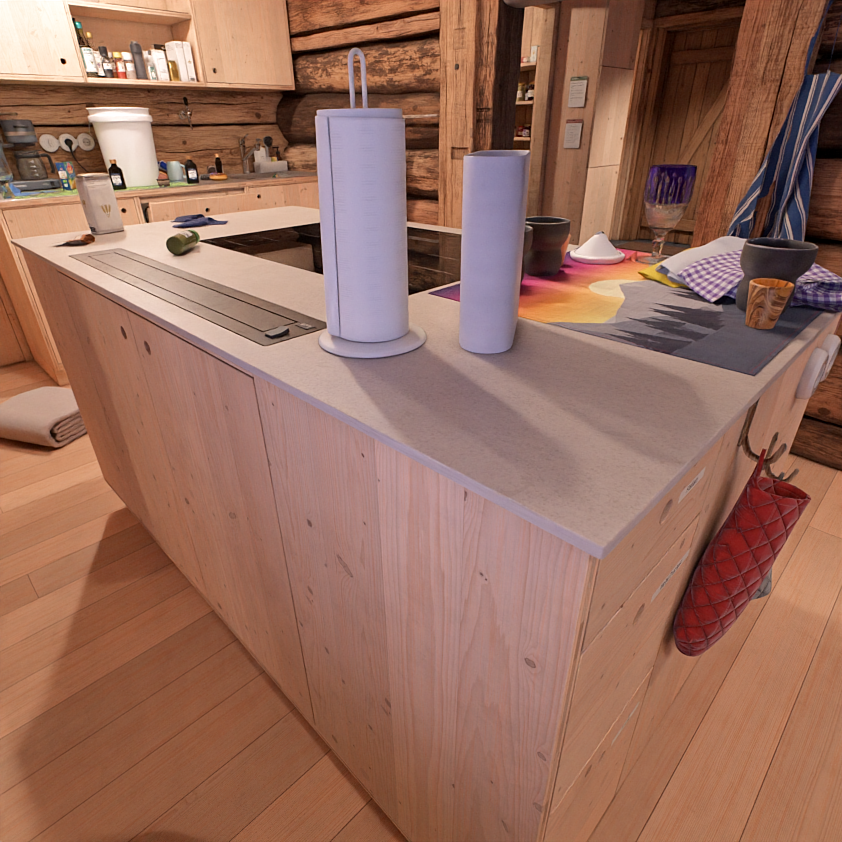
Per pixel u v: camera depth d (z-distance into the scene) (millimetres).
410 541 563
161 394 1019
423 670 646
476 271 629
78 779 1098
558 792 593
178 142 3330
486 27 2369
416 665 655
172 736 1173
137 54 2802
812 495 1891
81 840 1003
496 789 621
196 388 868
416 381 605
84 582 1581
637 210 5945
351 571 693
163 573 1608
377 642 713
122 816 1037
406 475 525
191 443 992
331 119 568
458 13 2408
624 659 607
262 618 1065
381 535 603
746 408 548
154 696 1257
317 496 687
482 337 664
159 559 1661
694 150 5439
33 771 1114
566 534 381
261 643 1138
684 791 1060
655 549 535
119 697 1257
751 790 1060
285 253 1247
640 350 677
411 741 749
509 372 623
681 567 669
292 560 832
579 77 4271
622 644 573
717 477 640
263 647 1138
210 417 869
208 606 1493
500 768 597
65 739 1171
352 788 1075
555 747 513
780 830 999
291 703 1236
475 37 2395
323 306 869
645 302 853
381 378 614
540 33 4723
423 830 839
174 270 1112
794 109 1701
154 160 2893
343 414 541
